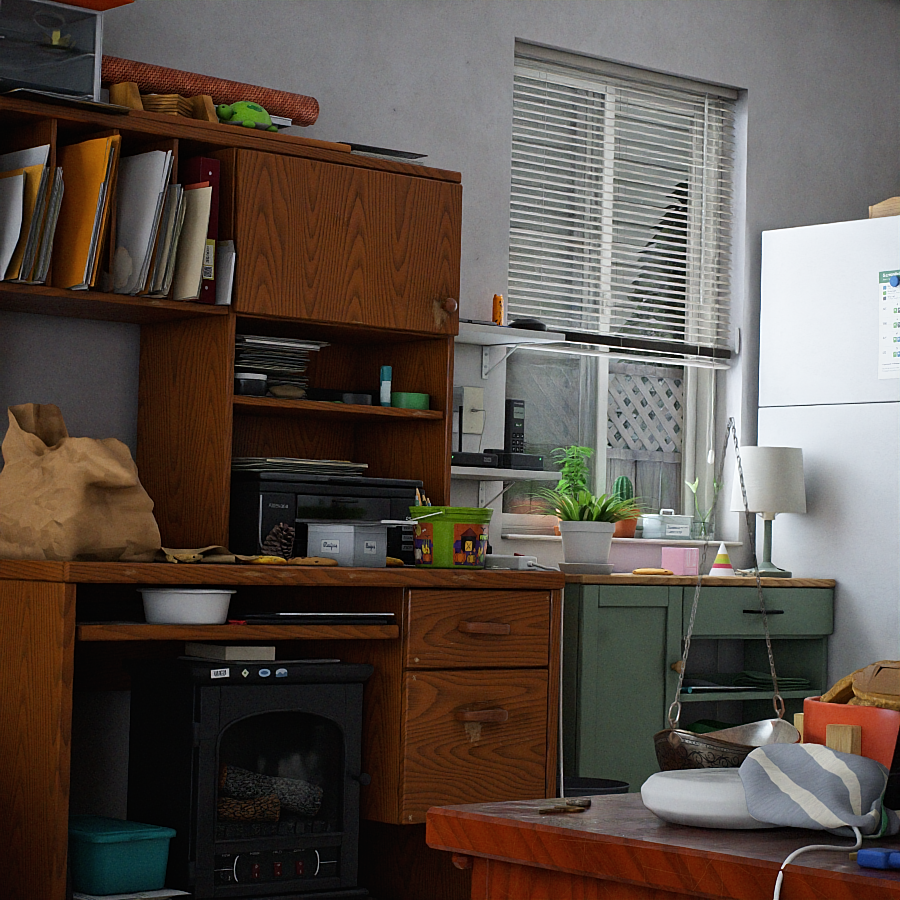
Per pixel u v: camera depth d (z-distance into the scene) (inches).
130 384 194.96
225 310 184.60
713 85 244.56
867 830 60.39
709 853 57.97
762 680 233.10
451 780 180.25
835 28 255.91
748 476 234.61
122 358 194.48
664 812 62.91
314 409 190.74
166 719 170.37
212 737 167.35
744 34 246.09
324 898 172.78
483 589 194.03
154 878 165.23
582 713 211.49
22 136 178.20
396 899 200.75
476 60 221.07
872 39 260.10
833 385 236.94
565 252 230.33
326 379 207.43
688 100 247.32
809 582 232.46
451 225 199.32
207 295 182.81
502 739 183.81
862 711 70.06
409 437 203.31
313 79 208.20
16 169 174.10
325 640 185.64
